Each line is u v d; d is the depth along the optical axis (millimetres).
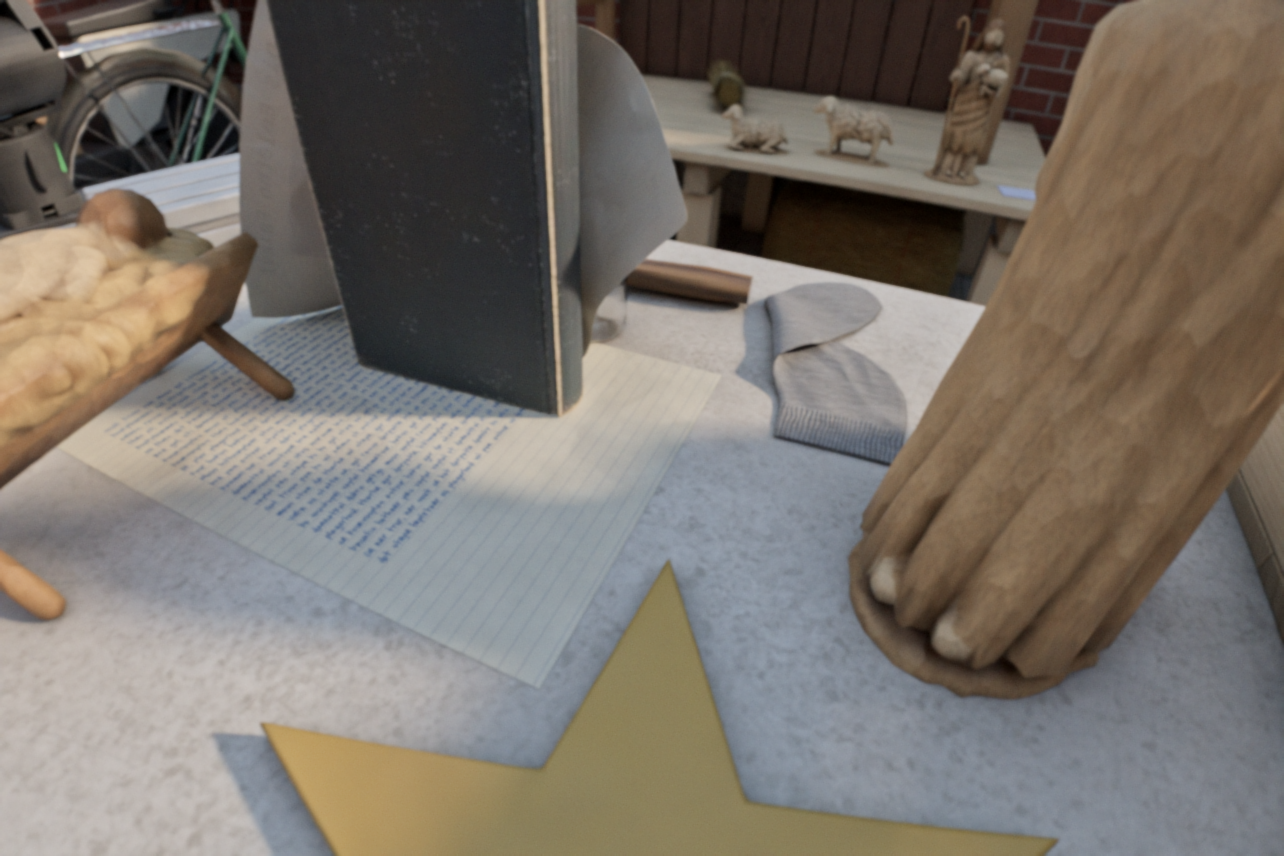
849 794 188
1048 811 182
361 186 286
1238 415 155
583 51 303
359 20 238
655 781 180
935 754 197
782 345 367
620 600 243
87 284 241
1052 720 205
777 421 328
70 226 434
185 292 271
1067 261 174
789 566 257
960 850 164
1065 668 202
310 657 221
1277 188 133
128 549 255
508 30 221
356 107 262
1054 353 180
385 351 347
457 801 174
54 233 243
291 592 242
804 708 210
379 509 277
